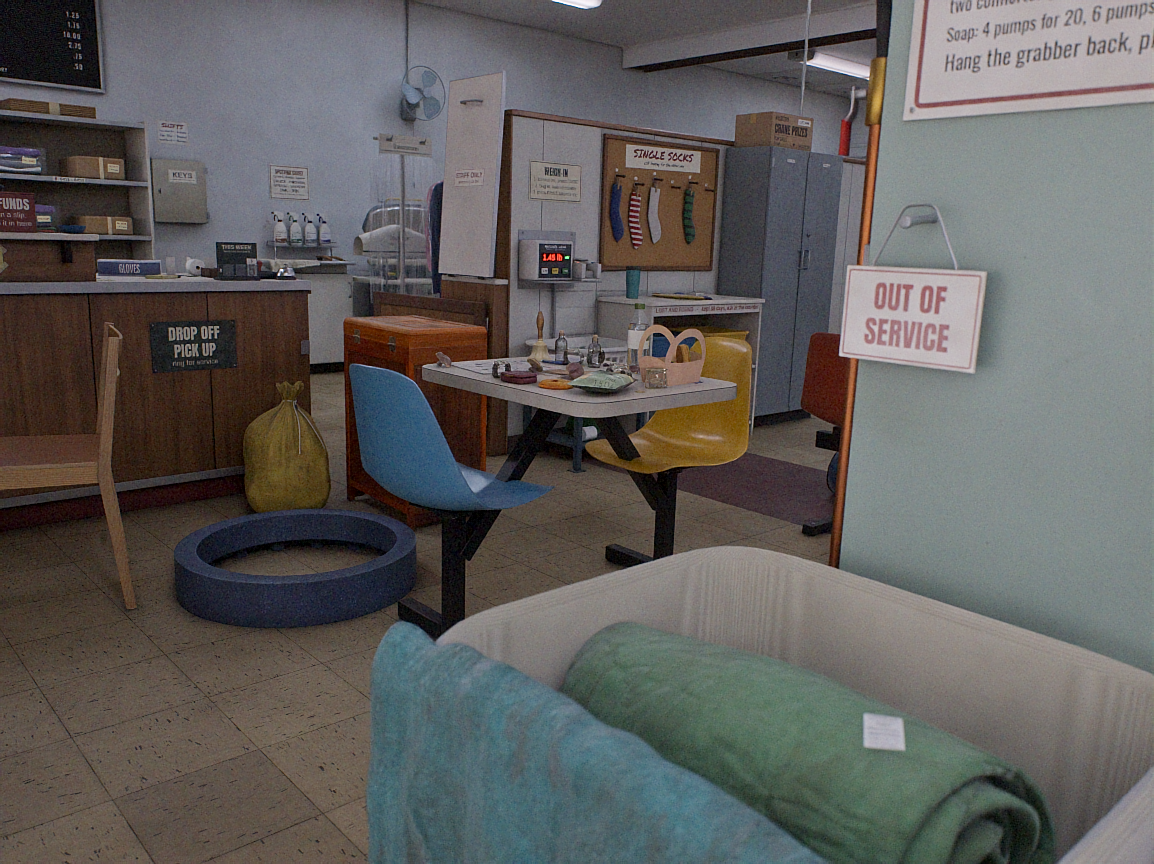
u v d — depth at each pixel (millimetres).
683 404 2502
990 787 718
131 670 2423
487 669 789
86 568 3128
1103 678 881
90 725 2151
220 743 2094
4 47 6036
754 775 756
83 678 2372
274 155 7361
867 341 1116
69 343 3477
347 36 7585
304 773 1989
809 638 1132
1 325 3321
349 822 1829
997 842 692
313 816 1844
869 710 786
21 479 2618
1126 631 971
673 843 615
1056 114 964
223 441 3934
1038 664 928
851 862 683
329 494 4099
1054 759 927
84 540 3404
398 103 7991
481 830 760
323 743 2107
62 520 3602
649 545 3551
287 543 3378
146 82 6659
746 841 578
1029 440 1023
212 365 3843
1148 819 654
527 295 4863
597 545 3532
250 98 7161
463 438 3683
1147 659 959
